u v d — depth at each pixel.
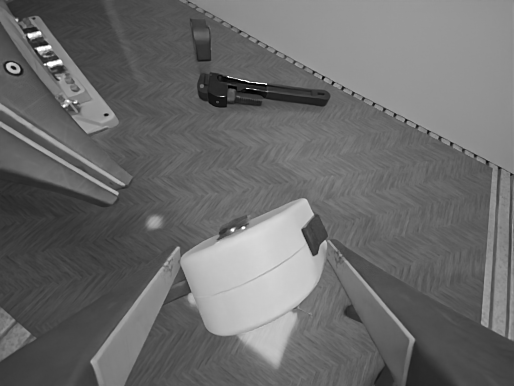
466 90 0.532
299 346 0.357
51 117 0.064
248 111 0.565
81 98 0.460
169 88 0.556
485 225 0.521
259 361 0.340
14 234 0.364
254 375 0.332
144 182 0.437
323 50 0.628
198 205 0.433
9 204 0.383
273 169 0.499
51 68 0.449
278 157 0.516
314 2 0.558
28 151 0.060
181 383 0.316
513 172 0.611
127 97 0.523
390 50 0.550
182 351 0.331
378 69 0.592
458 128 0.600
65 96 0.427
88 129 0.455
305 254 0.088
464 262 0.470
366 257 0.441
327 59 0.640
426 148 0.605
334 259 0.095
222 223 0.425
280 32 0.654
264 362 0.341
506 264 0.486
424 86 0.569
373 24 0.530
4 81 0.057
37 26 0.514
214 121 0.533
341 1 0.530
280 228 0.083
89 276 0.355
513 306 0.446
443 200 0.534
